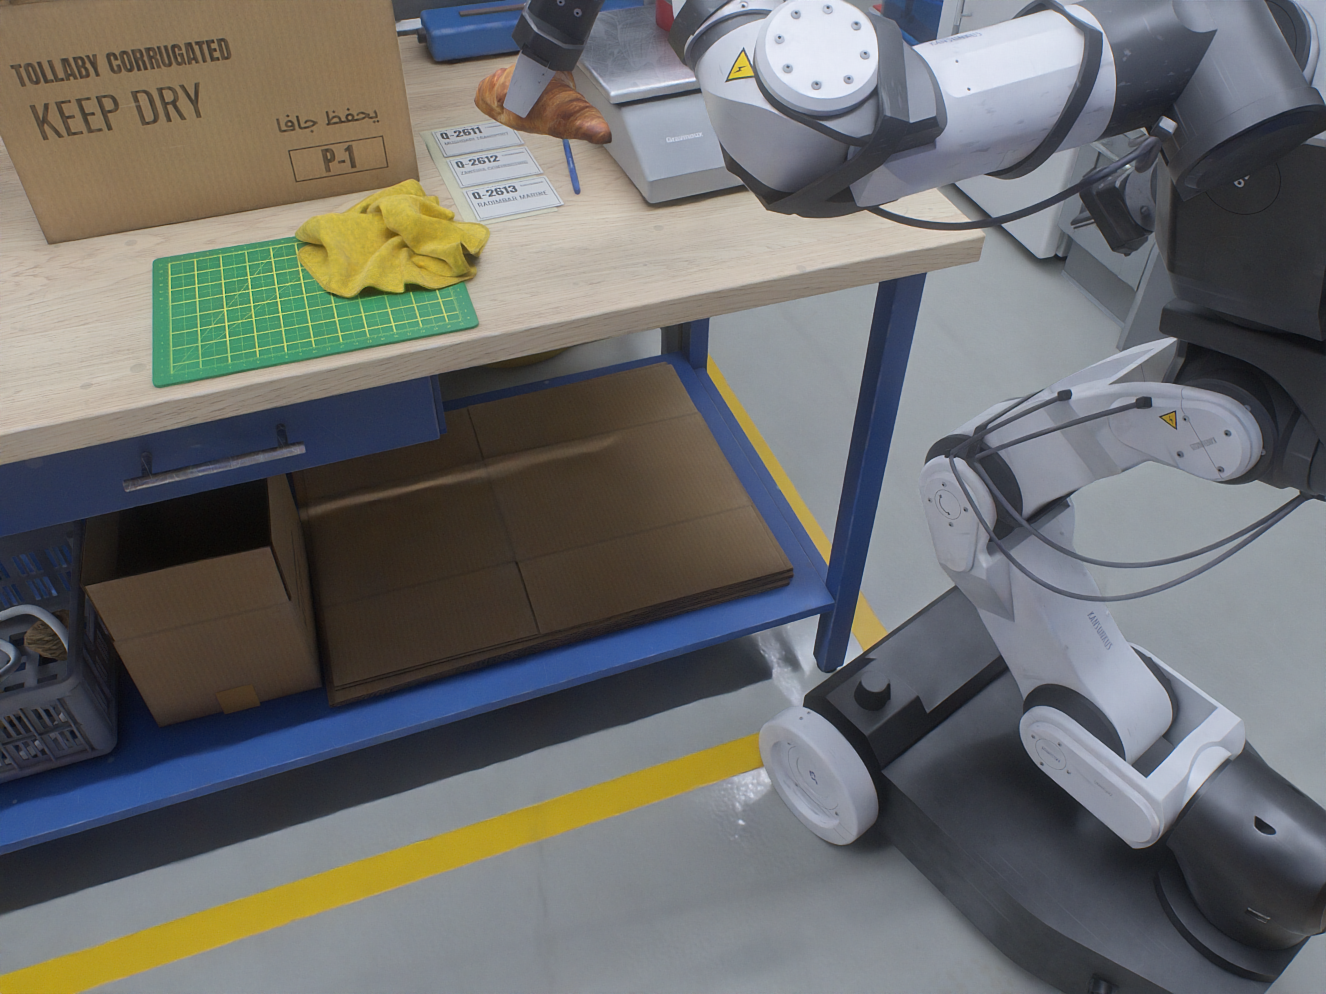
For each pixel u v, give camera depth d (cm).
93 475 104.2
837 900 149.8
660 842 155.7
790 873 152.6
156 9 102.7
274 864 152.6
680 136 119.5
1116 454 109.7
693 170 118.6
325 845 154.7
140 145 110.2
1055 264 269.2
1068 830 139.6
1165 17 67.4
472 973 142.0
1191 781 127.0
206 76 108.2
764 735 155.2
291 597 139.4
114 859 152.8
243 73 109.3
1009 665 142.0
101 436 95.4
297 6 107.1
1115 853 137.4
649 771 164.0
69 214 112.0
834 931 146.6
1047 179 252.9
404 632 154.6
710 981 141.6
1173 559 107.8
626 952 144.2
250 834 155.8
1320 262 82.9
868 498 149.5
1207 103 68.0
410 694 150.6
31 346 100.6
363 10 109.6
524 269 111.2
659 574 163.2
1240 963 125.5
